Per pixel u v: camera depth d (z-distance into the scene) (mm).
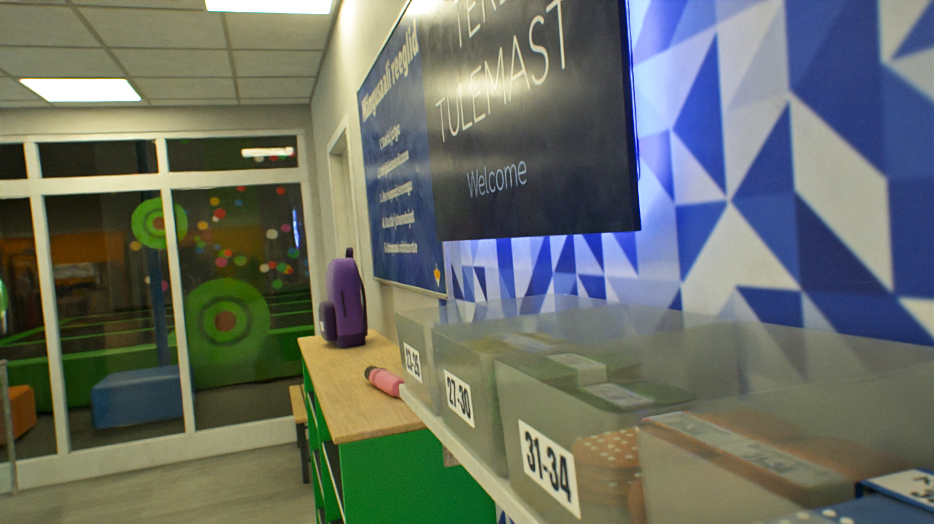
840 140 517
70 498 4362
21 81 3902
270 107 5039
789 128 563
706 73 657
